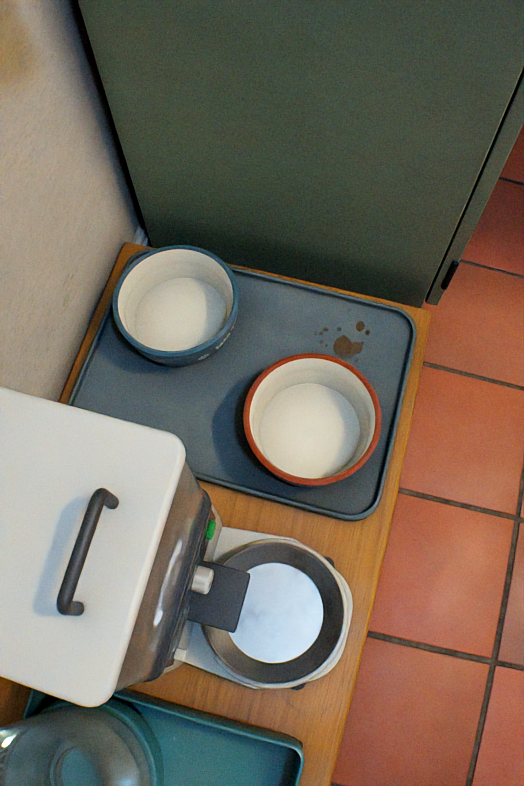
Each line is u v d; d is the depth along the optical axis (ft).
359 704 2.469
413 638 2.565
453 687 2.487
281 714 2.080
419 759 2.382
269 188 2.351
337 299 2.650
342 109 1.882
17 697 2.092
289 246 2.687
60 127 1.977
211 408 2.480
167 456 1.315
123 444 1.325
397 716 2.449
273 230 2.606
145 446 1.323
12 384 2.115
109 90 2.048
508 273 3.220
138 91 2.023
